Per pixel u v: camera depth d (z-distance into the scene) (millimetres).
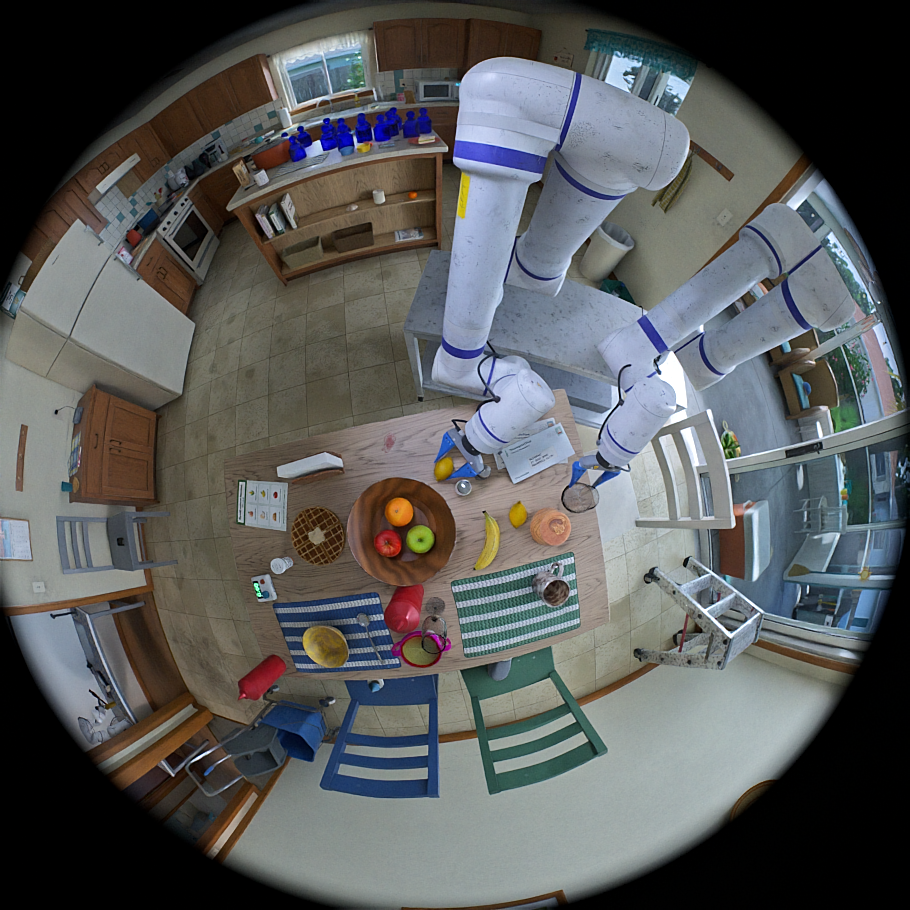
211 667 1192
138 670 1027
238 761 534
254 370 1612
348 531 640
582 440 1546
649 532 1443
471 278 381
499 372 595
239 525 712
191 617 1267
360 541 663
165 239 1065
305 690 1224
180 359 1505
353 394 1579
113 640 922
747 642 590
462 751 1007
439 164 1043
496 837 318
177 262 1344
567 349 870
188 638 1224
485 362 597
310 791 584
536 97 106
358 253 1654
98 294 542
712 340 528
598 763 627
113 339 778
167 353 1344
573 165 205
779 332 258
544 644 662
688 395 1630
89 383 776
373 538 701
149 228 923
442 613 682
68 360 491
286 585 684
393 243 1670
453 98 1240
